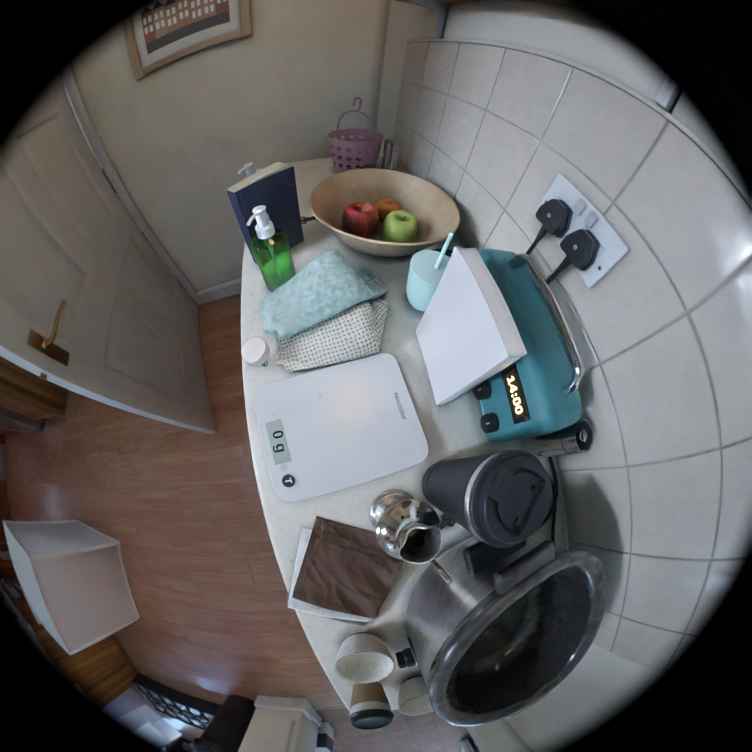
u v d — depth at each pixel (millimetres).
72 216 277
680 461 94
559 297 277
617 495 189
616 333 192
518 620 189
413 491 314
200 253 1071
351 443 316
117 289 578
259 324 388
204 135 507
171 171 580
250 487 1090
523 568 137
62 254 273
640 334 156
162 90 226
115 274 565
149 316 800
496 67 134
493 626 190
